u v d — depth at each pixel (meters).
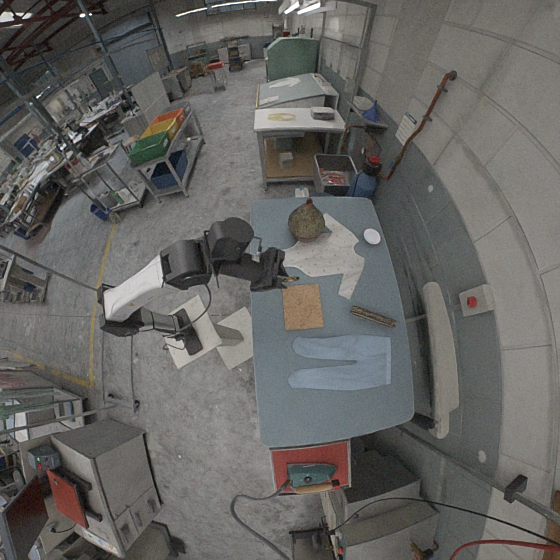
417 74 0.450
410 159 0.752
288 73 1.671
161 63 2.577
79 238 1.908
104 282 1.685
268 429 0.596
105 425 1.040
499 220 0.367
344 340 0.706
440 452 0.468
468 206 0.487
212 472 1.128
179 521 0.841
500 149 0.281
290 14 2.136
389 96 0.712
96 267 1.748
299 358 0.687
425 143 0.612
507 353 0.342
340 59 1.049
